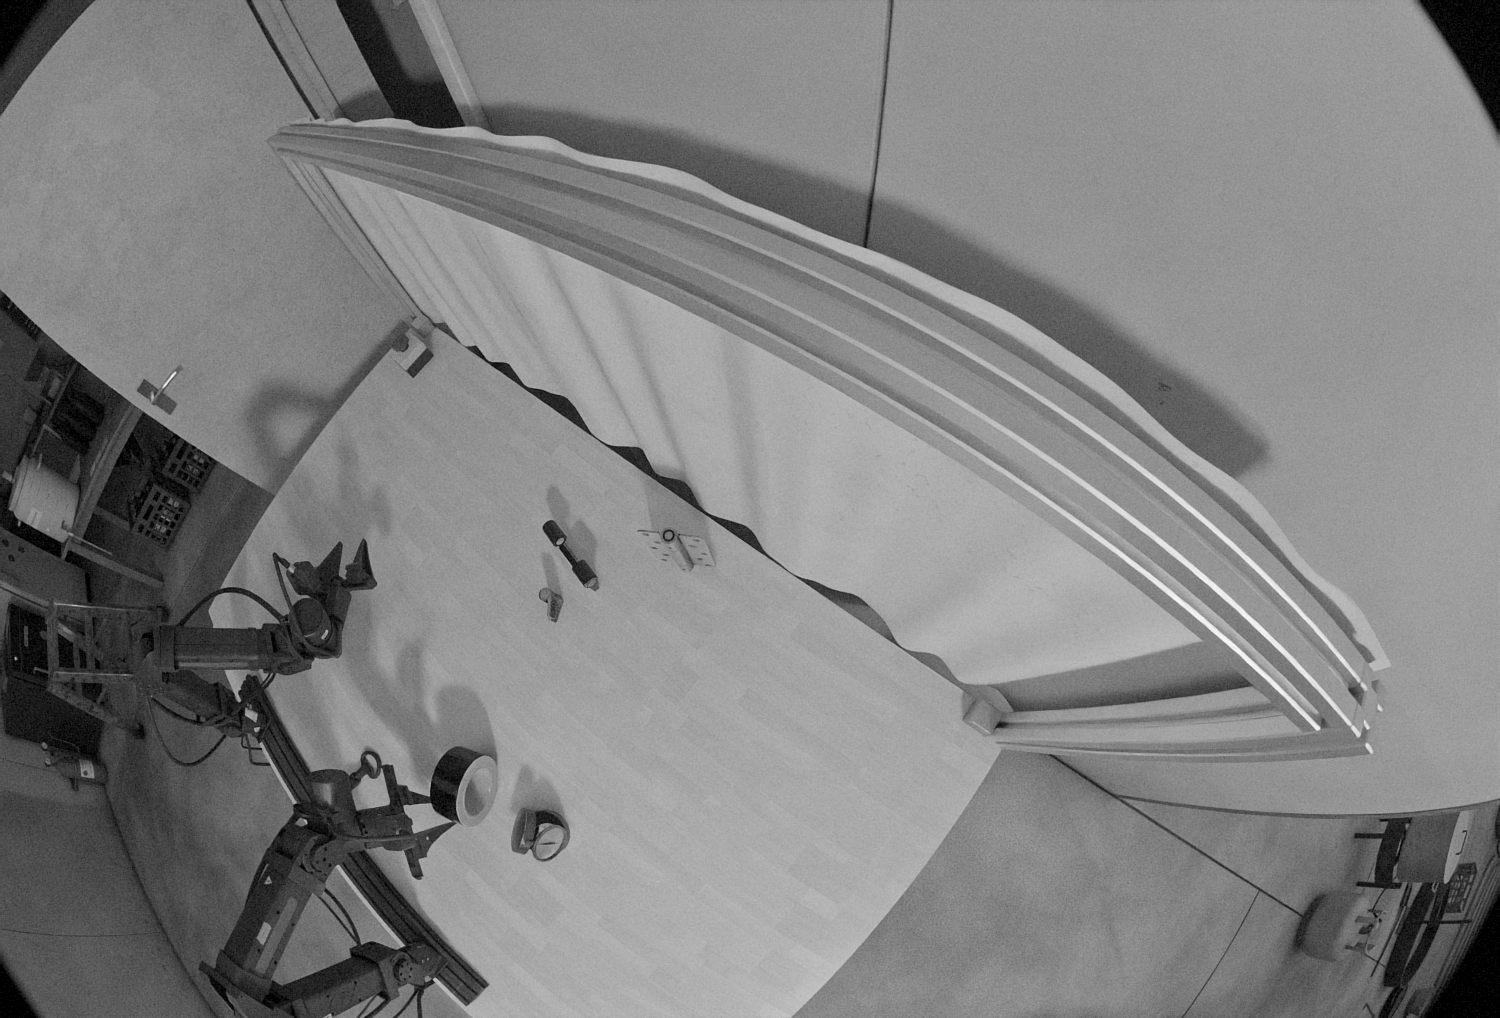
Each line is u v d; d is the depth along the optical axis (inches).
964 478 13.24
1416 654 6.62
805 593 30.35
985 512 13.71
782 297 8.53
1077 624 14.33
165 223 23.91
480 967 22.92
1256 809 23.52
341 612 26.95
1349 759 12.05
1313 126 3.35
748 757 27.31
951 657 26.63
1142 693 14.67
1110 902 41.79
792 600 30.27
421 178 12.52
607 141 17.96
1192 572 6.26
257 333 40.86
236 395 42.40
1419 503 5.29
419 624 31.61
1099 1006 35.64
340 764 28.27
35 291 12.46
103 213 16.53
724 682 28.94
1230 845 40.30
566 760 27.92
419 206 20.89
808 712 27.93
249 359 41.65
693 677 29.18
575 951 23.47
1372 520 7.23
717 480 27.18
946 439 8.51
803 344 9.31
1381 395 5.41
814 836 25.37
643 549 32.17
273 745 27.75
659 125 15.75
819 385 13.51
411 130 14.81
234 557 70.12
